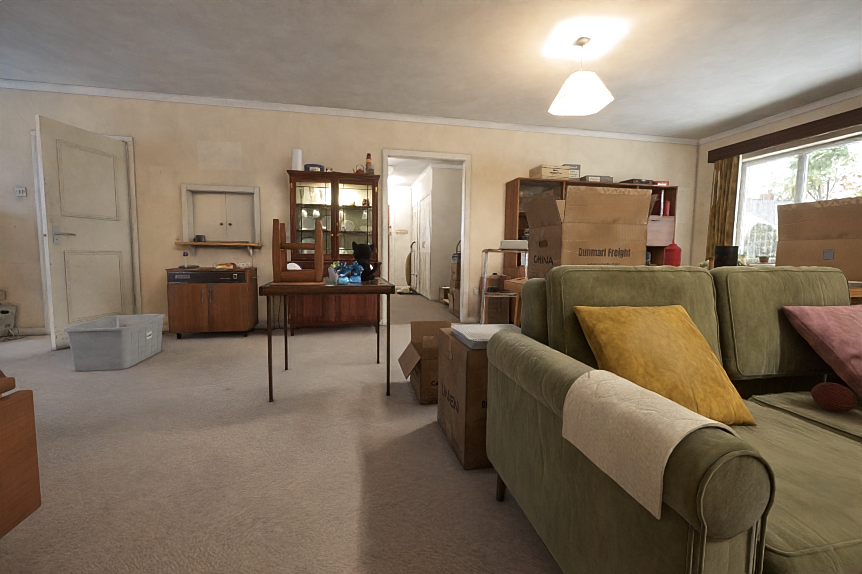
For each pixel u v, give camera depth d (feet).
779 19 8.161
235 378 8.338
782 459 2.595
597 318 3.454
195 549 3.552
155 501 4.224
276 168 13.379
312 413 6.575
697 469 1.684
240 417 6.384
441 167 21.784
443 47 9.421
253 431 5.893
